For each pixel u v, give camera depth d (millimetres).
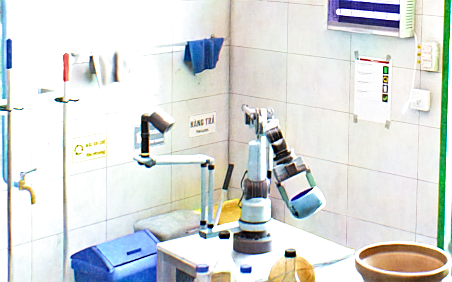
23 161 4200
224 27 5116
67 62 4018
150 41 4721
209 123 5072
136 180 4708
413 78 4404
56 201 4349
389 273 2761
